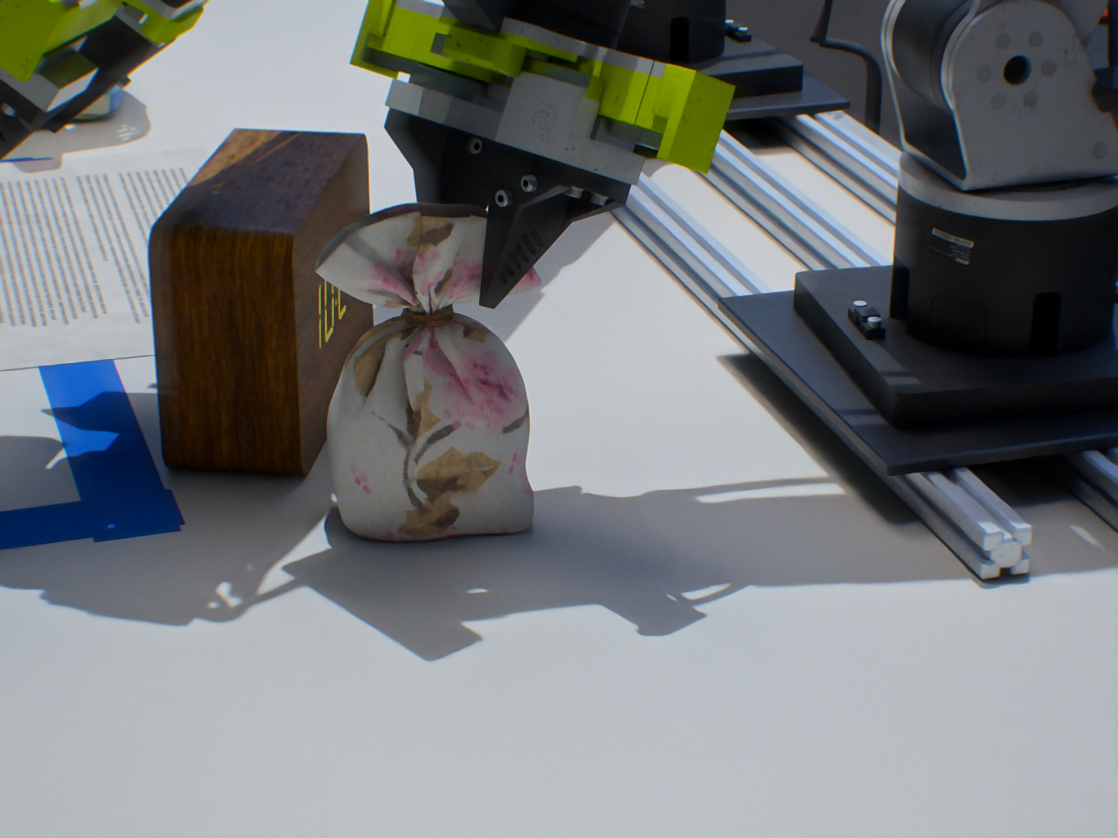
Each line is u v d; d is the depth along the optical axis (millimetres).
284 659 819
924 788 746
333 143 1017
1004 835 722
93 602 856
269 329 921
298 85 1481
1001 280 951
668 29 1361
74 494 939
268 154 1002
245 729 776
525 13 853
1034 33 919
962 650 827
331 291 981
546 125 842
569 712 787
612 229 1233
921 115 991
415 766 756
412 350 877
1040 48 922
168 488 944
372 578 874
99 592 863
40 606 853
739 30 1420
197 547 897
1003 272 949
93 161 1334
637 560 888
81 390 1034
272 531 909
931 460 911
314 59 1537
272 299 915
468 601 858
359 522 898
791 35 2894
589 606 855
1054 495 942
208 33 1596
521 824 726
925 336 978
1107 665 818
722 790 744
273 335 922
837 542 903
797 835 721
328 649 825
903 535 909
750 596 863
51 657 819
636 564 885
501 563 886
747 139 1380
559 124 837
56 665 814
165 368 933
